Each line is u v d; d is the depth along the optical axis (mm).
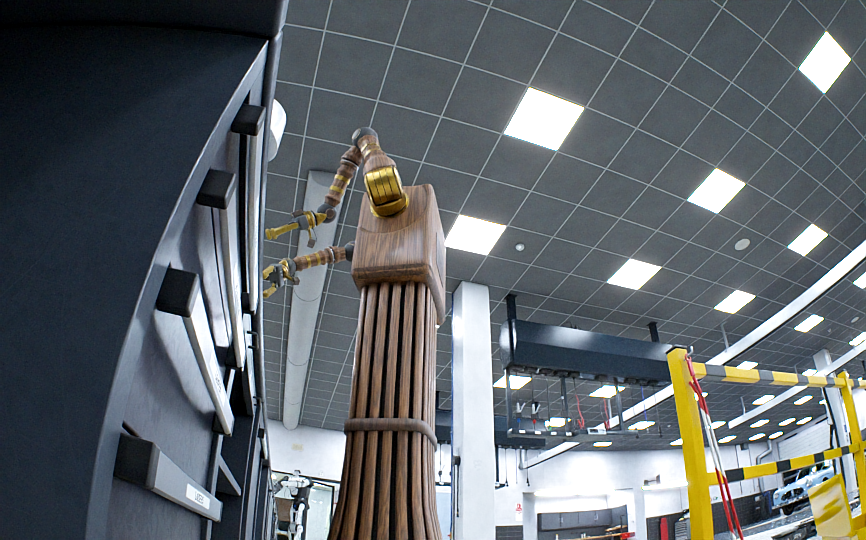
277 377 9435
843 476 6766
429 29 3425
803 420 14925
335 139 4394
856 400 11939
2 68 418
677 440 14454
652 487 15346
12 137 374
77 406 280
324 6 3217
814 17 2681
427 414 1197
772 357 8797
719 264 5910
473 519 4598
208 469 820
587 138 4305
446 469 12874
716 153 4285
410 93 3962
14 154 365
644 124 4096
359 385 1192
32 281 312
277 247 5801
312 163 4648
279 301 6885
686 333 7628
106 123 435
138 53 516
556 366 6061
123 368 324
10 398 252
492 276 6252
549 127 4218
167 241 404
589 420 11624
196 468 701
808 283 6270
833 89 3265
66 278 330
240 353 875
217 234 671
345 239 5663
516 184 4867
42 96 421
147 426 427
